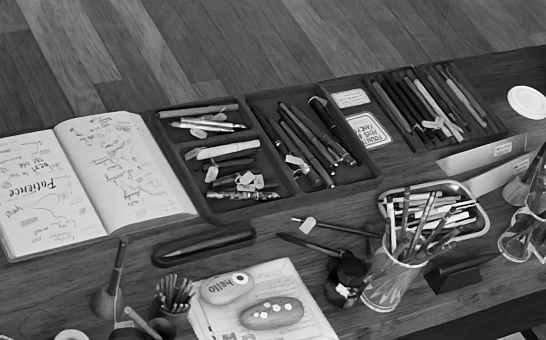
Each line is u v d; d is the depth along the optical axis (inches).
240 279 54.07
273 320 52.59
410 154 65.01
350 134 64.03
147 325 45.42
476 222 62.23
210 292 53.06
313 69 115.72
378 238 59.59
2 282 51.14
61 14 111.06
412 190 62.23
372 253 58.14
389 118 66.59
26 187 55.11
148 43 111.52
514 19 132.72
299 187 59.74
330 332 54.26
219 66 112.00
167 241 55.51
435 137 66.07
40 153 56.92
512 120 69.91
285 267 56.37
